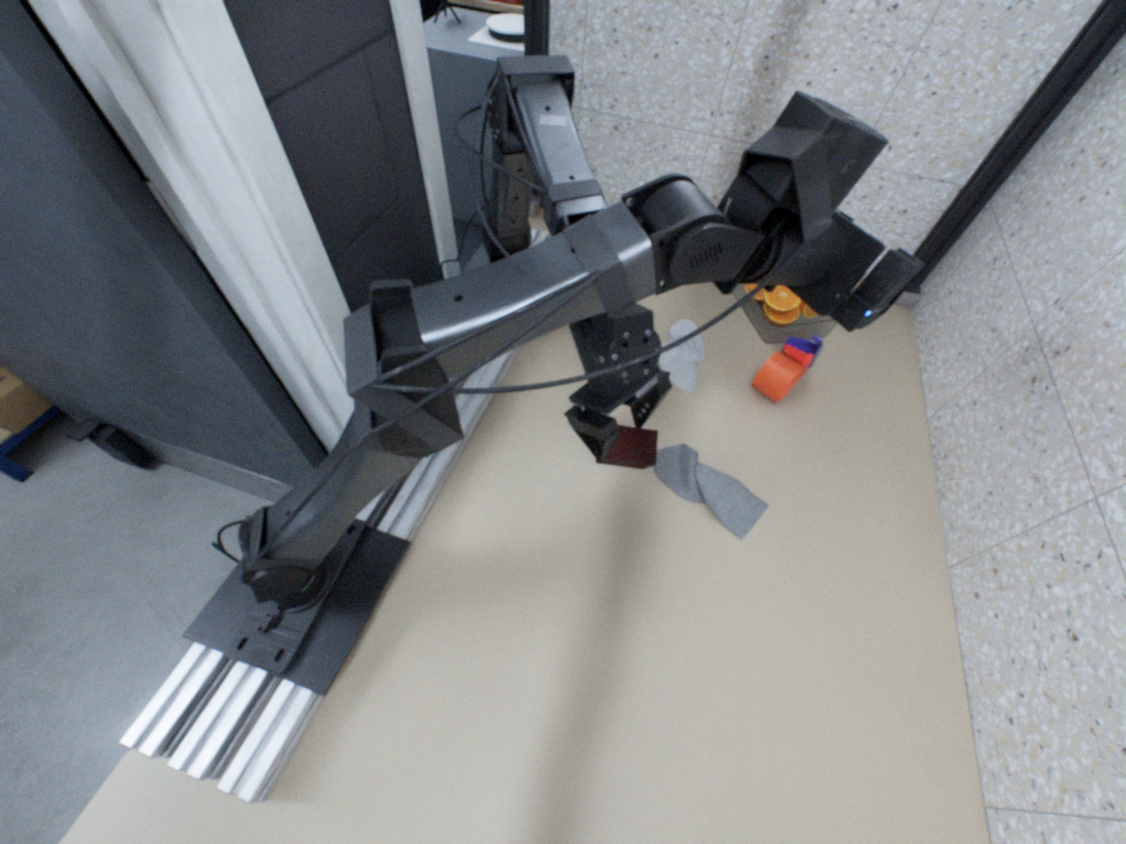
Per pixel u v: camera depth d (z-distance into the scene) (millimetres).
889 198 991
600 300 349
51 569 1338
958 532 723
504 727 573
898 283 411
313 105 646
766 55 882
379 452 399
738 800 545
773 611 669
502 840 515
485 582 670
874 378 940
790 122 331
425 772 544
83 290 805
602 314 489
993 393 739
